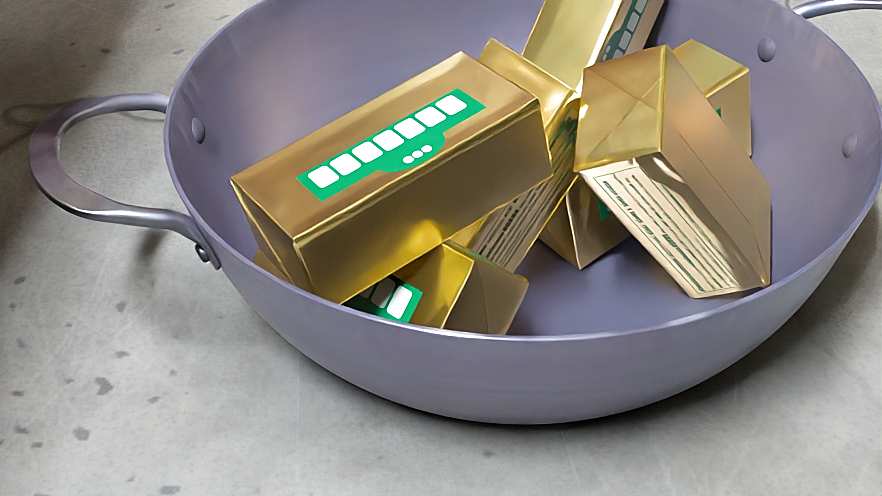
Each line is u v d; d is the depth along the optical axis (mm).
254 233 502
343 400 539
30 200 657
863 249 614
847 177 556
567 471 506
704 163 525
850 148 558
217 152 597
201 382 550
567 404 475
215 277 606
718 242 538
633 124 502
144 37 792
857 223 481
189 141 567
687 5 660
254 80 632
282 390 545
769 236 576
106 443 522
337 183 472
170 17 812
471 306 488
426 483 503
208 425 529
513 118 483
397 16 684
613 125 508
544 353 440
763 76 633
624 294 587
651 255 609
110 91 741
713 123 544
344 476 506
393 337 448
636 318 574
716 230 530
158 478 507
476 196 491
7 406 540
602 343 437
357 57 679
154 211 493
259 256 554
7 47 785
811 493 495
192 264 614
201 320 581
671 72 514
